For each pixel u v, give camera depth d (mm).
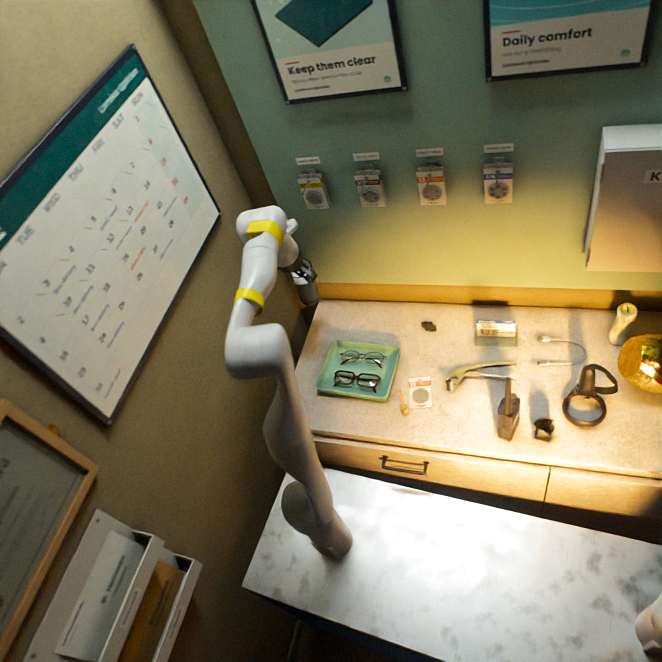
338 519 1228
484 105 1002
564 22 837
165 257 1085
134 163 982
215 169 1258
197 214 1181
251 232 1066
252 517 1533
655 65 856
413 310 1556
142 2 987
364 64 994
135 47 961
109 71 908
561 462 1173
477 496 1430
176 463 1177
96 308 916
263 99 1128
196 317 1221
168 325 1127
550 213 1161
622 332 1266
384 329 1543
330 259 1496
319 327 1618
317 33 969
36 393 822
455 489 1431
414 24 916
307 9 937
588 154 1022
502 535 1253
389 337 1520
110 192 930
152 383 1087
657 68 859
